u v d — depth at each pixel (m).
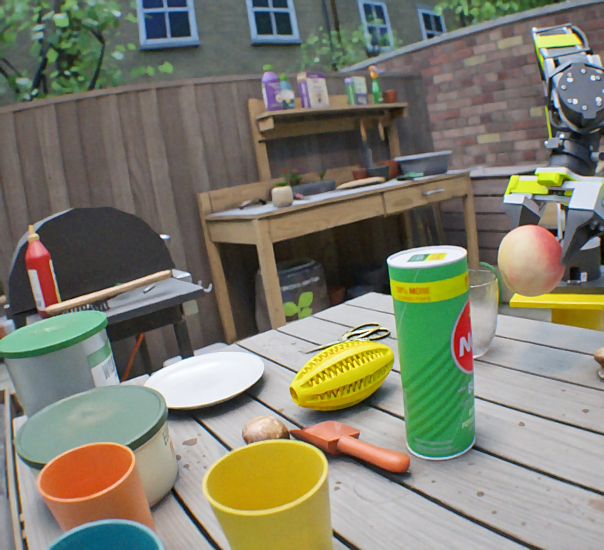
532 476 0.338
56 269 0.979
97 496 0.253
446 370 0.374
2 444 1.825
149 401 0.444
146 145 2.037
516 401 0.458
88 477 0.314
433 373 0.377
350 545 0.317
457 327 0.369
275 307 1.815
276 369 0.665
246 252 2.365
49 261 0.883
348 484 0.387
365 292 2.198
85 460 0.314
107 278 1.049
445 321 0.366
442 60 3.455
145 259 1.098
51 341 0.501
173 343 2.184
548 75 0.474
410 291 0.369
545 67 0.522
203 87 2.156
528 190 0.552
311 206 1.862
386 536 0.314
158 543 0.208
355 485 0.384
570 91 0.437
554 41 0.602
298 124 2.389
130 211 2.020
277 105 2.187
